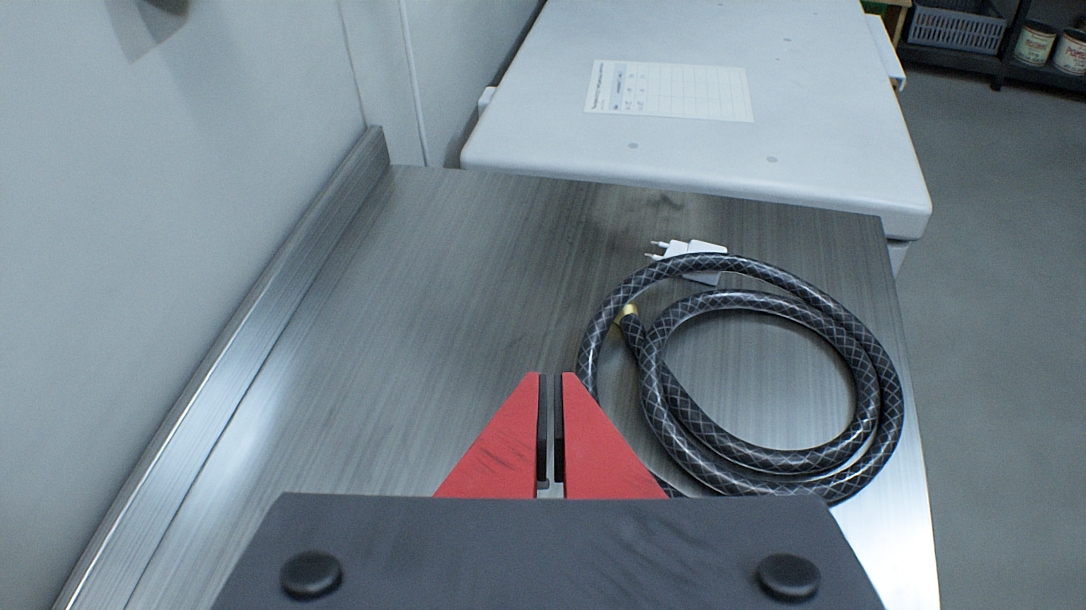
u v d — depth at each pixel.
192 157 0.462
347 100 0.673
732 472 0.453
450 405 0.523
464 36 0.980
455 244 0.653
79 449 0.388
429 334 0.574
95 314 0.392
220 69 0.475
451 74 0.952
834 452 0.459
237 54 0.491
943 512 1.321
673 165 0.747
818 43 0.960
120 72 0.380
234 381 0.520
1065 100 2.516
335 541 0.069
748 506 0.075
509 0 1.177
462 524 0.073
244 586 0.062
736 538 0.070
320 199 0.631
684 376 0.532
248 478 0.483
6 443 0.332
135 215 0.415
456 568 0.066
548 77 0.901
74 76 0.346
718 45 0.957
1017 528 1.278
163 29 0.409
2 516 0.331
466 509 0.075
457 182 0.724
